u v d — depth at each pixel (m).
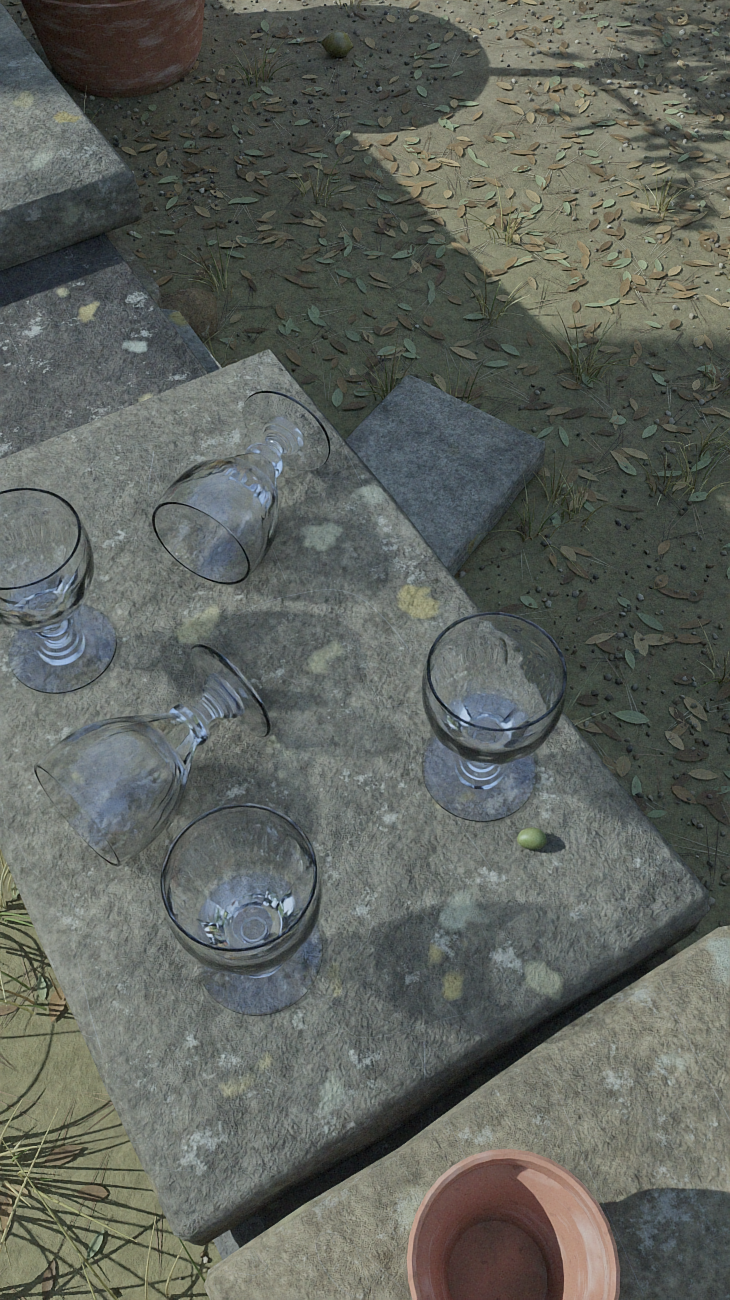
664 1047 0.790
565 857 0.867
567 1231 0.674
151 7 2.462
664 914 0.842
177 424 1.113
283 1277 0.715
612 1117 0.766
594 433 2.076
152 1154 0.754
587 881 0.856
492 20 2.835
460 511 1.884
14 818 0.885
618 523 1.959
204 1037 0.795
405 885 0.855
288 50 2.755
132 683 0.952
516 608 1.865
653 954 0.866
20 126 1.381
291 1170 0.752
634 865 0.863
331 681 0.953
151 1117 0.766
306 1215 0.734
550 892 0.852
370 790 0.898
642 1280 0.713
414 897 0.850
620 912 0.843
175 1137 0.759
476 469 1.934
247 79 2.667
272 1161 0.751
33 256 1.358
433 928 0.837
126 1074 0.781
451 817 0.885
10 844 0.874
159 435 1.105
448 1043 0.792
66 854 0.869
